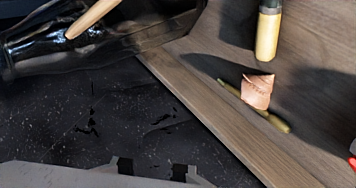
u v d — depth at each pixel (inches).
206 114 14.26
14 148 15.59
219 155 15.16
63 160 15.04
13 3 24.61
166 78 16.36
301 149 11.49
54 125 16.83
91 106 18.02
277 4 9.99
